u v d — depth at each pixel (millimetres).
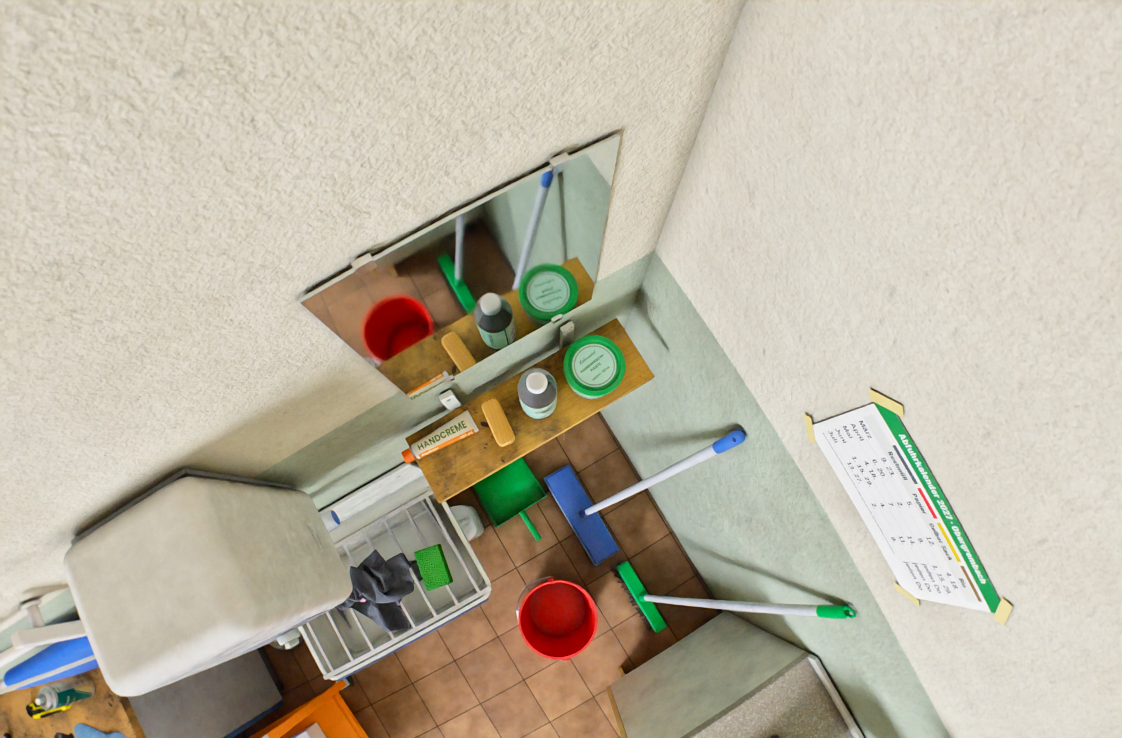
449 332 778
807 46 426
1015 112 291
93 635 583
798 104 477
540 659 2076
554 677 2059
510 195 549
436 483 1085
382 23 303
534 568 2165
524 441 1108
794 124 498
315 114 337
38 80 201
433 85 374
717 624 1919
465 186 511
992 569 522
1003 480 457
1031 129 287
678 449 1507
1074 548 397
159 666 581
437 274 612
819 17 396
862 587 857
